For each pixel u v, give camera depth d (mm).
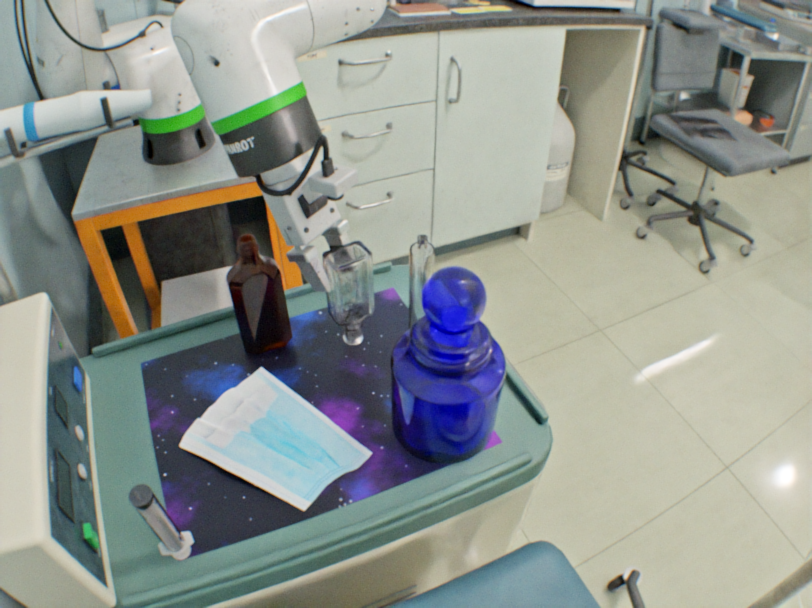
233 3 451
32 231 1140
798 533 1135
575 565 1140
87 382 604
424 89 1465
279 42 489
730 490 1257
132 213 922
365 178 1567
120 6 1437
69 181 1682
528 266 1956
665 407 1477
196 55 466
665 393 1516
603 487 1293
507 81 1558
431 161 1629
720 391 1514
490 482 543
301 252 587
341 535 485
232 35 457
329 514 514
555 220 2186
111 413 593
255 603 498
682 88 1883
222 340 686
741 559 1106
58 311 1226
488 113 1604
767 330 1715
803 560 1076
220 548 479
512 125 1670
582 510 1247
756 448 1351
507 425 596
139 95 474
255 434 570
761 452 1339
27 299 517
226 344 680
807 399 1472
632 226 2173
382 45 1331
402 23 1305
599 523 1218
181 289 1351
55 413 450
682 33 1736
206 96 492
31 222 1144
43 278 1158
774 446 1350
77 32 691
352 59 1322
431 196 1711
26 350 461
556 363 1610
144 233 1536
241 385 630
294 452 554
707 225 2208
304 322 712
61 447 436
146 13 1493
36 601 364
